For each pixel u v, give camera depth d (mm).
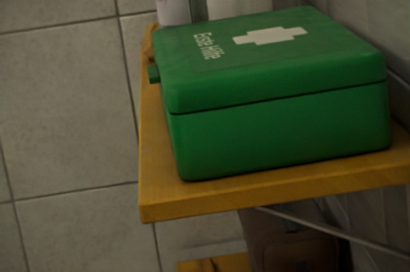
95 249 1361
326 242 1084
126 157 1321
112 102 1295
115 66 1280
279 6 1270
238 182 673
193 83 664
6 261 1357
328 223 1140
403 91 732
